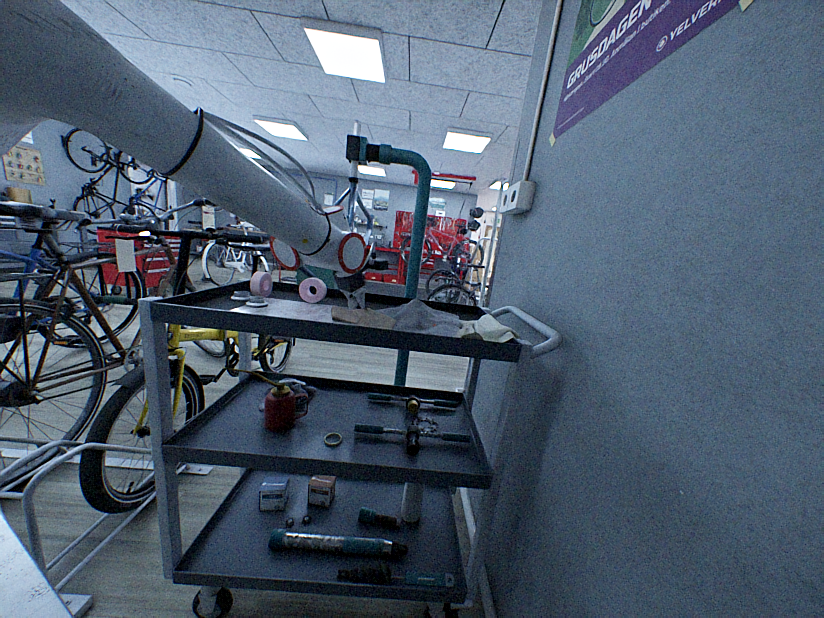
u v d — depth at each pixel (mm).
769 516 261
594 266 548
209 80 3210
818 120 260
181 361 1107
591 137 609
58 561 833
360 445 696
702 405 328
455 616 764
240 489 916
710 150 354
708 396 323
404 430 739
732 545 285
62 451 1131
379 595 689
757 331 286
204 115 313
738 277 308
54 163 4366
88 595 747
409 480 616
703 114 368
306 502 902
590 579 464
